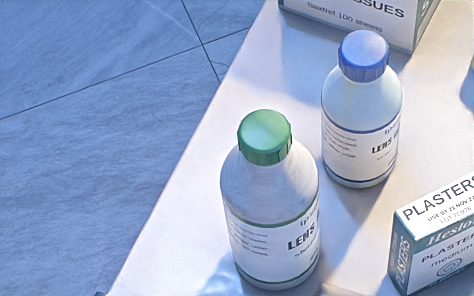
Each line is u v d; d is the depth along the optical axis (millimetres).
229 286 796
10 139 1770
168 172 1719
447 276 778
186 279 801
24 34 1854
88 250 1675
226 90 865
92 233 1687
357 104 730
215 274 801
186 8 1846
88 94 1792
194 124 1751
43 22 1861
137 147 1743
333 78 739
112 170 1729
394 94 737
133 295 799
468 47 862
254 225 698
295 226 704
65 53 1830
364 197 816
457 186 711
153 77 1795
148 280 803
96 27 1847
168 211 825
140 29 1837
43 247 1684
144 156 1735
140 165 1729
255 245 724
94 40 1836
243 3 1841
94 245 1678
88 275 1658
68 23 1855
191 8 1846
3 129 1779
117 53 1821
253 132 650
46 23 1859
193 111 1761
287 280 772
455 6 879
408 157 827
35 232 1696
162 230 819
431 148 828
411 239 703
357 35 709
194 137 850
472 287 779
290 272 762
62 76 1812
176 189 832
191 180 835
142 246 815
